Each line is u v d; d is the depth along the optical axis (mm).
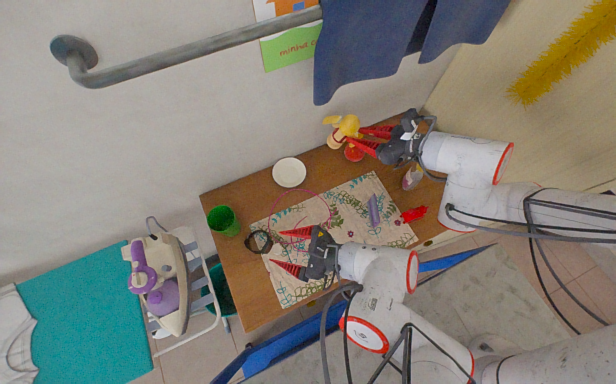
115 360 601
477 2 465
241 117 567
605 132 497
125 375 590
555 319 625
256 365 1137
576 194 381
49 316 636
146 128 481
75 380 586
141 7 319
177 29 358
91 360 601
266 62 462
